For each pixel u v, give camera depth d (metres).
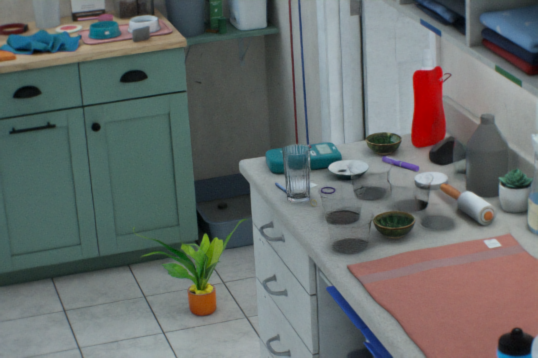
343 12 4.835
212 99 5.673
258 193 3.639
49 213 5.062
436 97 3.767
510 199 3.344
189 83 5.618
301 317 3.525
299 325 3.556
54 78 4.876
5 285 5.190
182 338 4.744
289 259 3.545
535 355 2.254
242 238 5.398
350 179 3.609
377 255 3.183
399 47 4.905
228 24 5.482
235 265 5.265
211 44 5.586
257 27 5.391
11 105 4.863
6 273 5.173
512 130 3.532
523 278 3.023
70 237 5.122
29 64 4.814
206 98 5.664
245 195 5.790
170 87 5.021
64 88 4.900
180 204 5.201
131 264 5.318
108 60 4.913
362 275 3.079
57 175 5.019
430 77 3.738
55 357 4.656
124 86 4.966
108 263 5.287
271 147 5.814
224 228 5.351
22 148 4.941
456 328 2.829
